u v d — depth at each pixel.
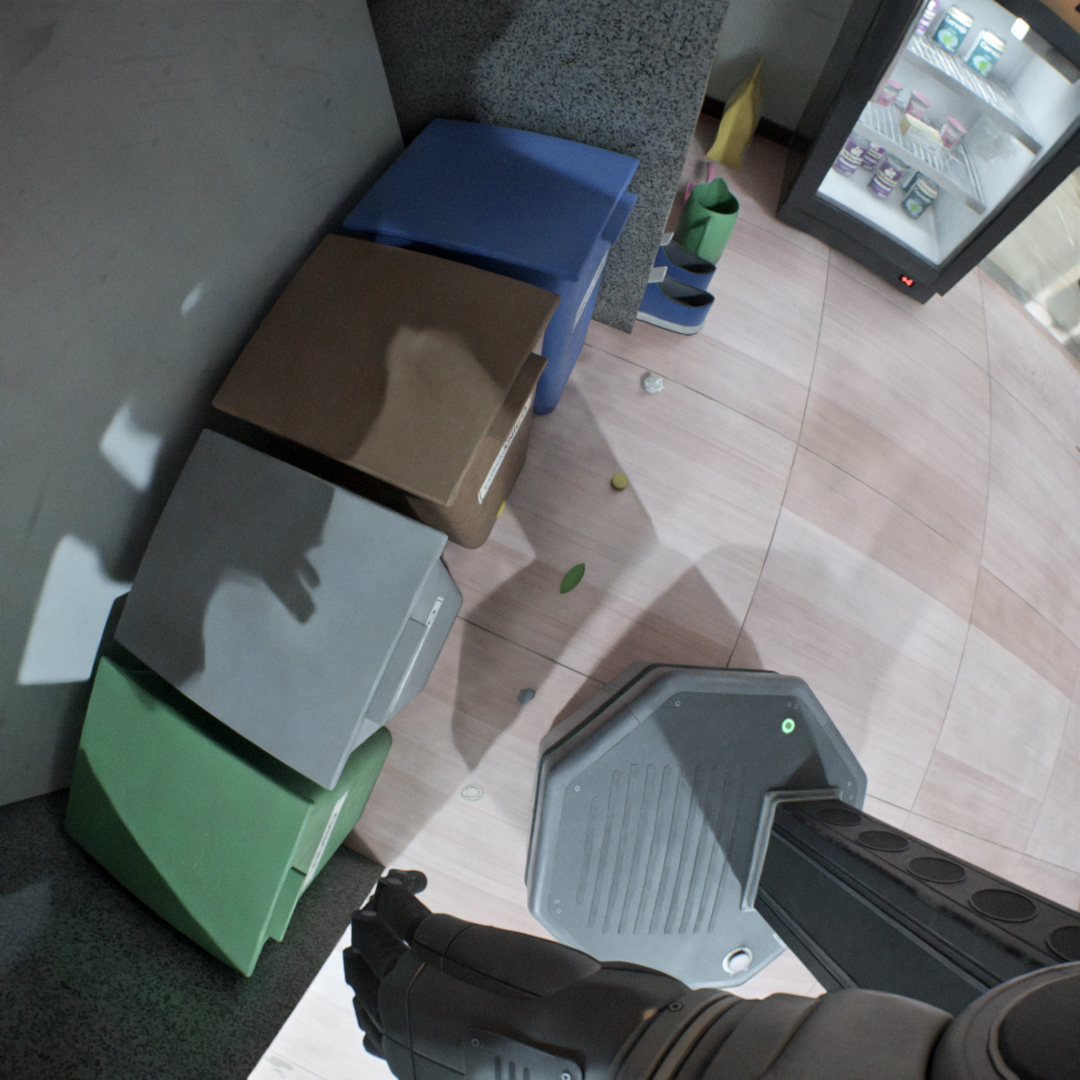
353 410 0.446
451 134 0.501
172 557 0.442
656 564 0.834
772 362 0.869
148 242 0.347
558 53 0.373
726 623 0.810
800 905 0.397
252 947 0.380
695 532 0.836
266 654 0.420
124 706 0.425
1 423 0.287
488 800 0.799
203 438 0.458
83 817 0.412
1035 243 0.870
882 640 0.776
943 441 0.815
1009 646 0.735
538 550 0.852
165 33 0.200
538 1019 0.096
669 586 0.827
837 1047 0.051
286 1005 0.382
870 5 0.318
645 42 0.319
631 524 0.846
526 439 0.744
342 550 0.428
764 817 0.524
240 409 0.458
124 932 0.351
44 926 0.282
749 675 0.572
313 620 0.421
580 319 0.660
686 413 0.867
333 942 0.530
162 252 0.370
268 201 0.458
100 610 0.501
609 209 0.463
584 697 0.812
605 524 0.850
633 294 0.777
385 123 0.541
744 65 0.771
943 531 0.790
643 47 0.326
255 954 0.380
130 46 0.184
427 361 0.448
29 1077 0.130
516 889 0.772
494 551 0.858
